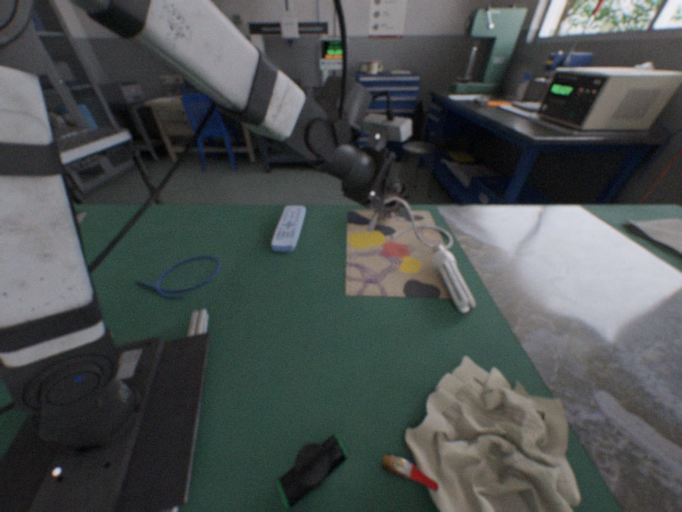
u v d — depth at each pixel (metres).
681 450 0.289
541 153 2.162
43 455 0.268
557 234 0.626
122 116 3.647
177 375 0.333
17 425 0.313
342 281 0.504
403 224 0.666
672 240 0.583
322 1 2.903
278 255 0.570
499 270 0.526
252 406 0.328
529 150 1.385
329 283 0.500
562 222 0.670
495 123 1.640
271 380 0.354
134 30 0.166
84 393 0.219
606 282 0.497
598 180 1.684
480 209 0.727
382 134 0.412
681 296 0.468
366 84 2.889
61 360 0.203
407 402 0.331
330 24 3.027
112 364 0.235
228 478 0.273
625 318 0.430
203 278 0.513
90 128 1.747
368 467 0.279
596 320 0.428
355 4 2.915
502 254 0.567
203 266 0.542
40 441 0.278
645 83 1.194
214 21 0.194
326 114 0.303
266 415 0.320
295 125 0.277
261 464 0.282
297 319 0.434
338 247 0.592
